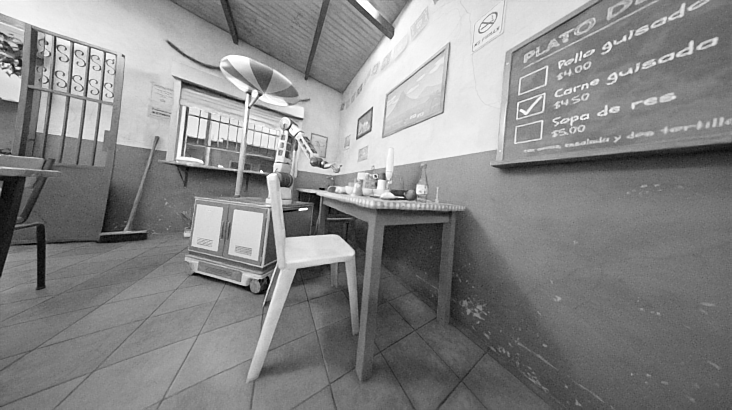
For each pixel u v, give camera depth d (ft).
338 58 8.209
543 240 2.296
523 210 2.497
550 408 2.054
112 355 2.250
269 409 1.774
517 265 2.501
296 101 5.275
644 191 1.761
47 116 5.373
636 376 1.752
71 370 2.111
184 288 3.523
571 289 2.073
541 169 2.377
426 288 3.838
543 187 2.342
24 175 2.574
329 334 2.660
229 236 3.695
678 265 1.620
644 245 1.739
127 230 5.765
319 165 3.819
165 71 6.712
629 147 1.685
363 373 2.061
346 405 1.840
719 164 1.541
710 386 1.533
